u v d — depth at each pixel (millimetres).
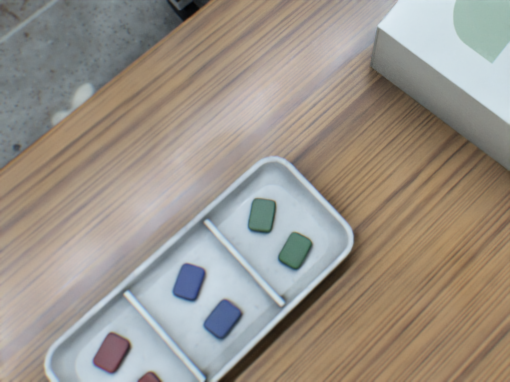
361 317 592
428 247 611
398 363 584
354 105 640
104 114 623
